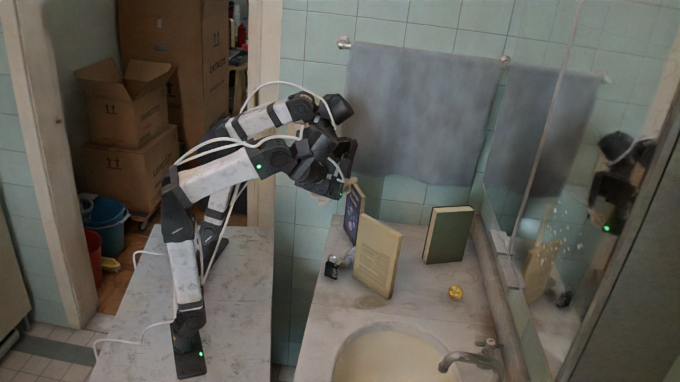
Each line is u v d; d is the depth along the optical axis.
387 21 1.402
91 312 2.201
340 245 1.523
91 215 2.749
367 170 1.530
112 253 2.622
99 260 2.362
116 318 1.209
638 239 0.481
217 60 3.434
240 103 4.029
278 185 1.688
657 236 0.478
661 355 0.551
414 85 1.421
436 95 1.414
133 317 1.220
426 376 1.222
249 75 1.660
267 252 1.543
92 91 2.546
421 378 1.229
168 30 3.074
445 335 1.205
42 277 2.008
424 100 1.435
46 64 1.672
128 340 1.148
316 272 1.848
